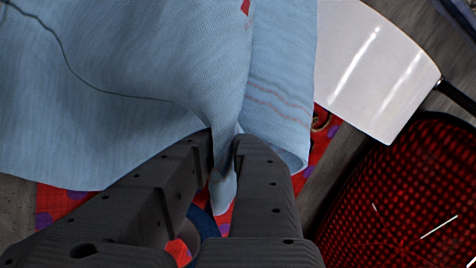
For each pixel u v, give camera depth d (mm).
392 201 379
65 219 63
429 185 360
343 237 447
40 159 151
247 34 90
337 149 345
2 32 96
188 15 82
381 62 148
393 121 176
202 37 84
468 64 366
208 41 84
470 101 294
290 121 138
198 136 94
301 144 143
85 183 177
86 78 115
